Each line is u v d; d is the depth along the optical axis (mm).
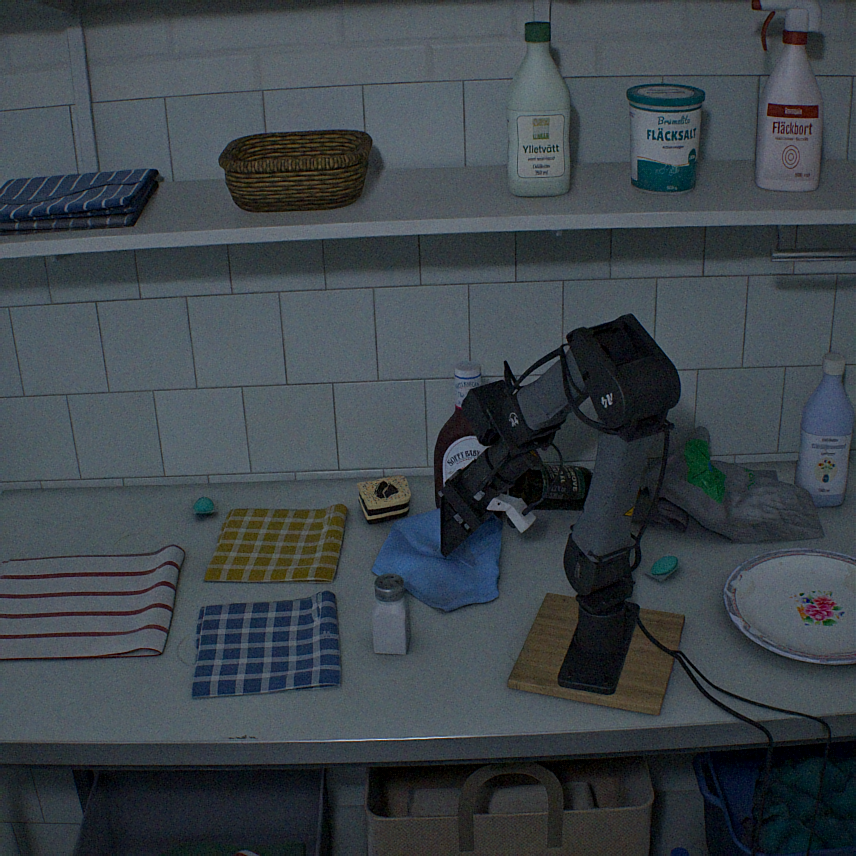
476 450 1826
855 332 1916
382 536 1857
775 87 1572
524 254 1862
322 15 1710
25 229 1602
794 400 1968
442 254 1862
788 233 1845
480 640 1615
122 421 1982
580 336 1364
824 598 1643
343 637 1633
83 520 1932
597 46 1729
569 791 2073
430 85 1750
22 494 2015
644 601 1675
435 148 1791
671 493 1836
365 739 1448
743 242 1852
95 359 1935
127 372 1945
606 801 2191
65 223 1587
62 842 2393
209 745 1452
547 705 1490
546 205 1593
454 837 1816
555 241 1853
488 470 1642
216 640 1627
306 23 1715
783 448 2006
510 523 1675
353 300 1894
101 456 2010
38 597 1728
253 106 1762
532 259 1866
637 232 1846
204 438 1996
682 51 1731
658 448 2005
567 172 1619
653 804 2269
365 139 1651
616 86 1750
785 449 2007
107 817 2186
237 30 1718
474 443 1822
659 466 1884
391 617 1569
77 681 1563
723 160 1776
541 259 1865
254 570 1779
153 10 1703
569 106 1586
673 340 1923
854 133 1775
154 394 1962
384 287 1885
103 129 1774
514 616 1659
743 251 1858
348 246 1856
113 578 1767
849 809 1984
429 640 1620
